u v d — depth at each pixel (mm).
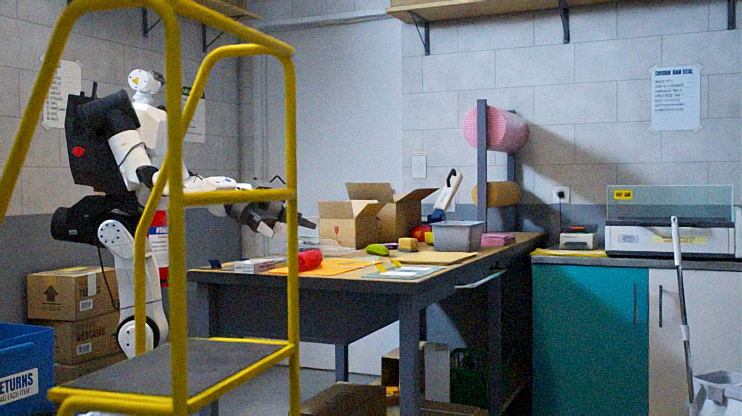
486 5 3510
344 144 4167
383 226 3027
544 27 3603
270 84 4357
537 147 3637
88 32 3266
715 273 2788
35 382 2541
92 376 1309
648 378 3143
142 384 1254
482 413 2892
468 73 3771
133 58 3530
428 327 3908
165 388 1228
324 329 2082
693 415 2422
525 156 3664
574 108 3557
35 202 3006
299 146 4289
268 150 4378
